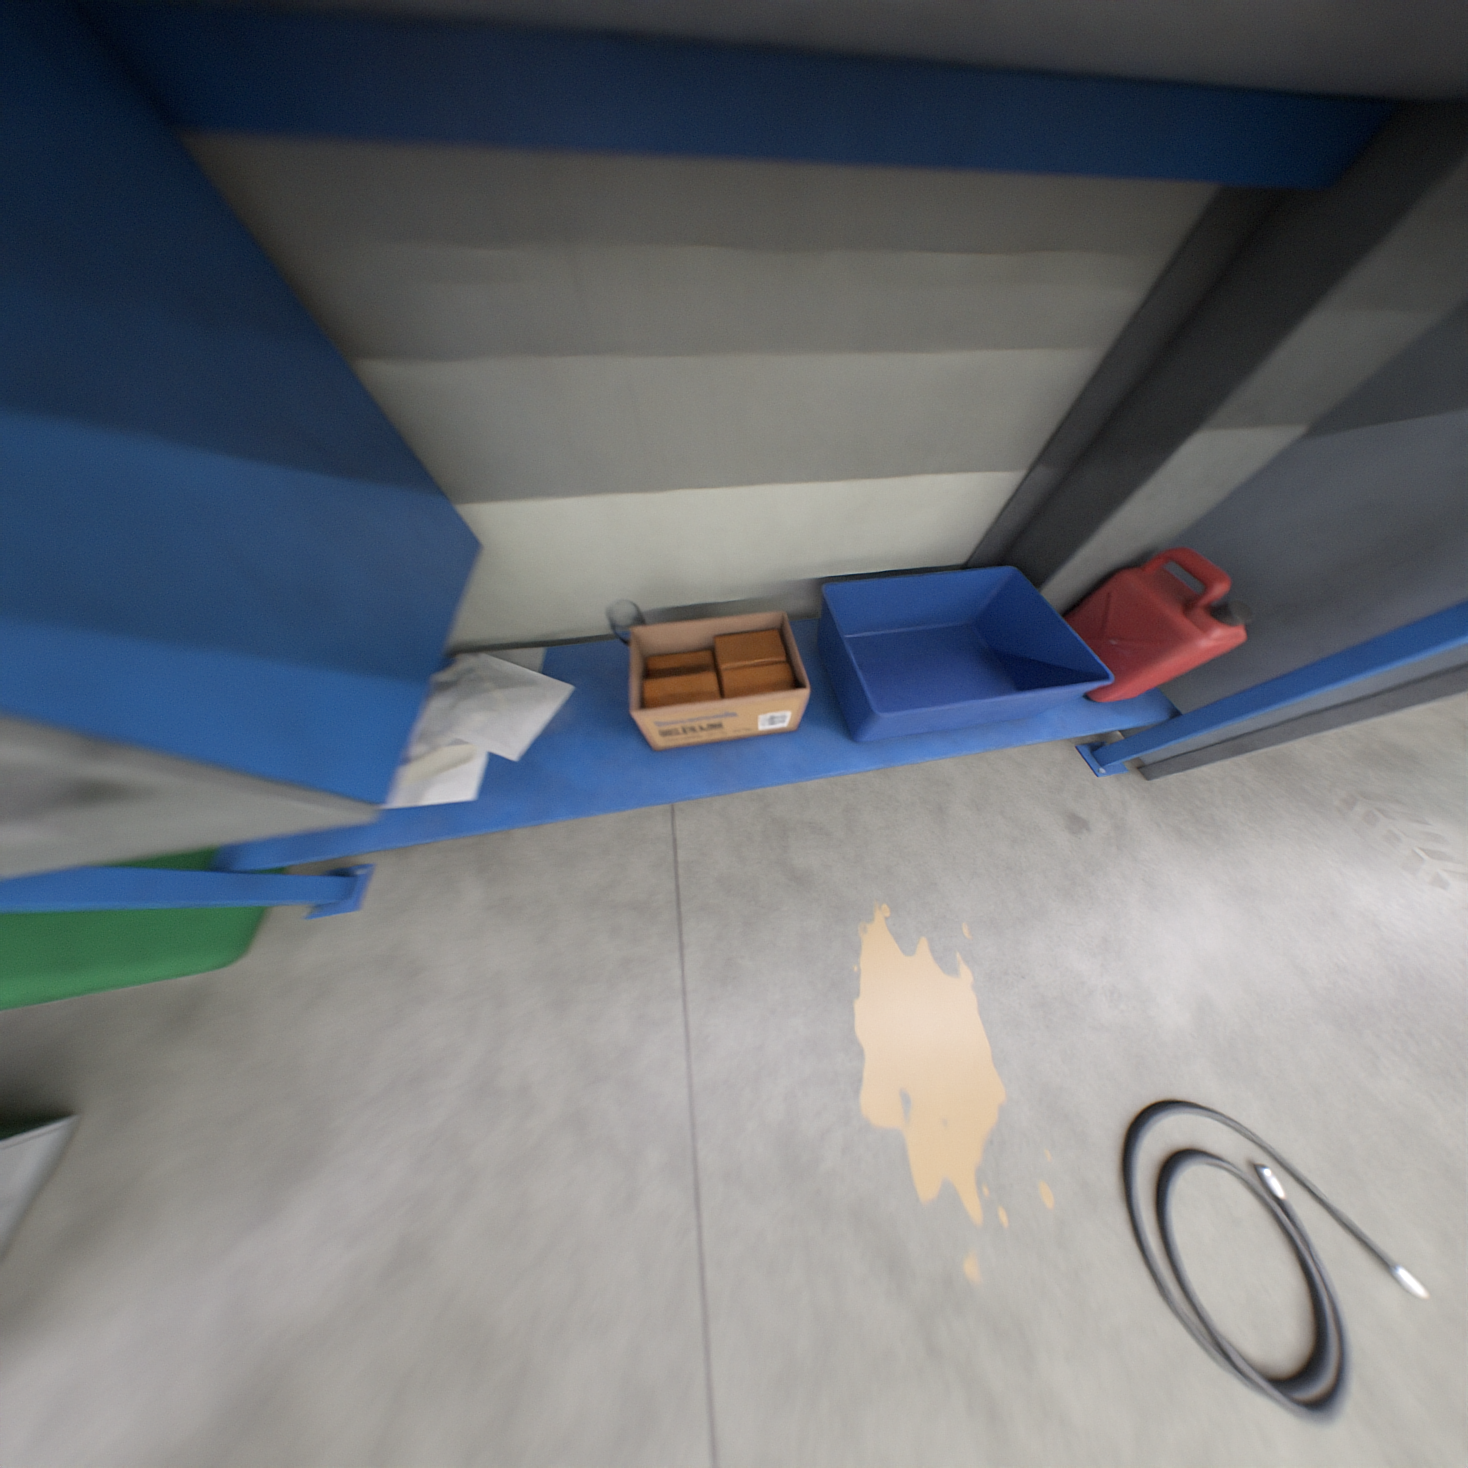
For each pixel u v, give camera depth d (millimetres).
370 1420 424
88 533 205
